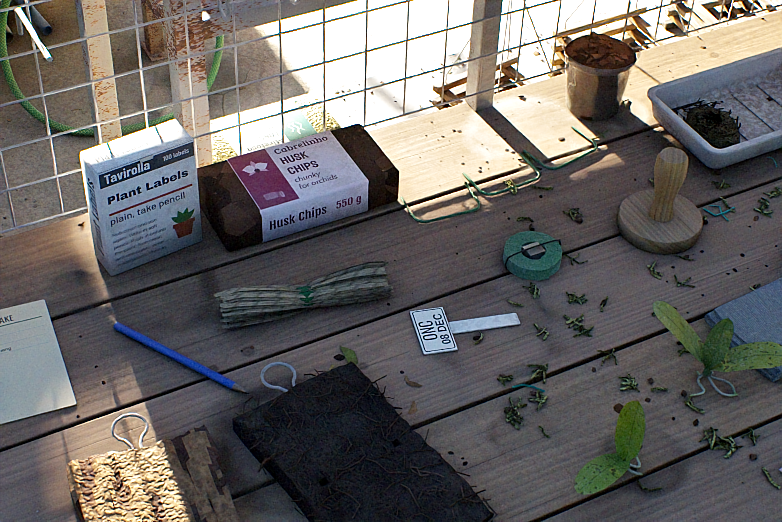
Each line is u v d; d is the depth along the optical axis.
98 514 1.153
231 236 1.411
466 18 3.343
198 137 1.441
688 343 1.277
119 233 1.366
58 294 1.376
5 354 1.311
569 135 1.594
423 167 1.543
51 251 1.422
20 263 1.408
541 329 1.354
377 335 1.346
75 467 1.188
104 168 1.311
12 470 1.210
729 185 1.532
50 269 1.402
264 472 1.198
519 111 1.626
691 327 1.289
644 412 1.283
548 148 1.575
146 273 1.402
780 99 1.650
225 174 1.453
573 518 1.189
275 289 1.352
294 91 3.099
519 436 1.257
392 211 1.491
